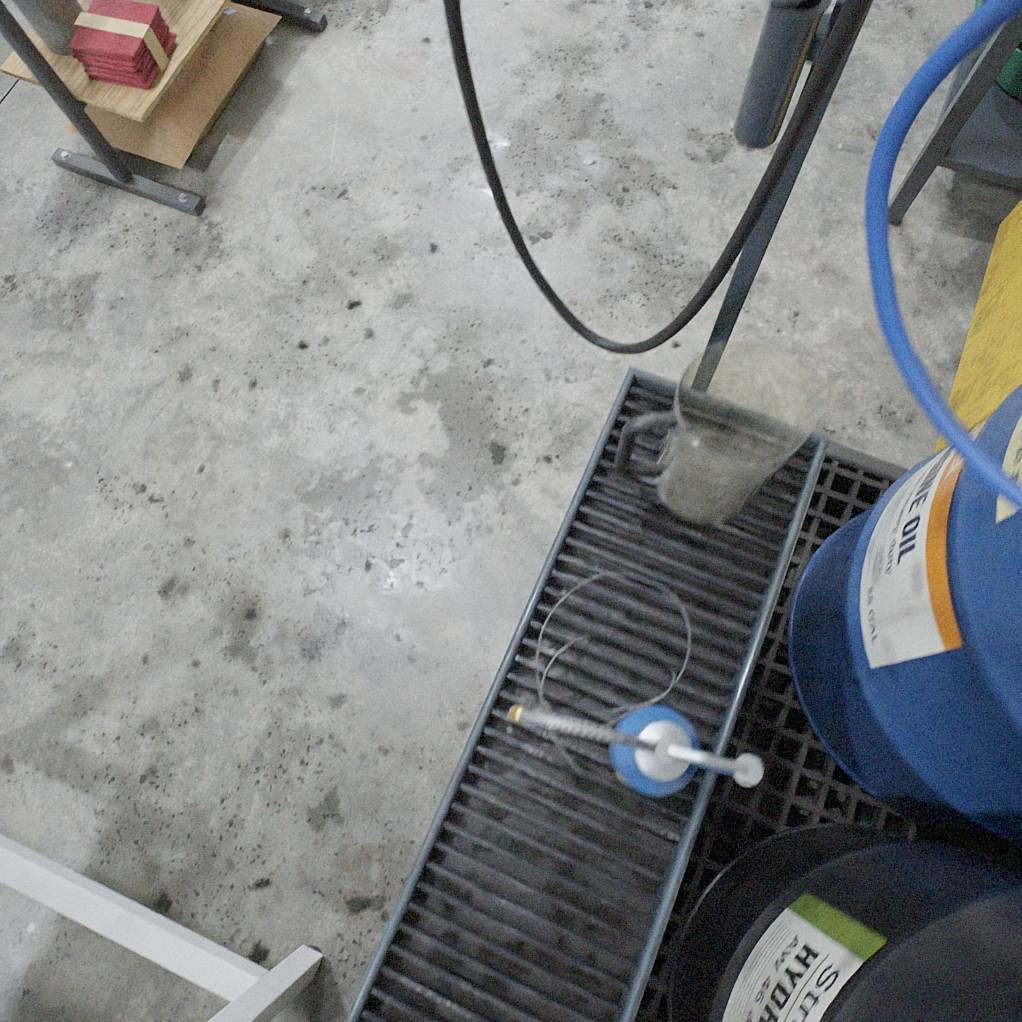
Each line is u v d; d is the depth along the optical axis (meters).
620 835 0.780
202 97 1.830
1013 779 0.764
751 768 0.646
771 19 0.637
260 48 1.956
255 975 1.109
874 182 0.463
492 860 0.813
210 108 1.848
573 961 0.746
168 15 1.677
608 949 0.753
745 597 0.869
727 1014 0.836
